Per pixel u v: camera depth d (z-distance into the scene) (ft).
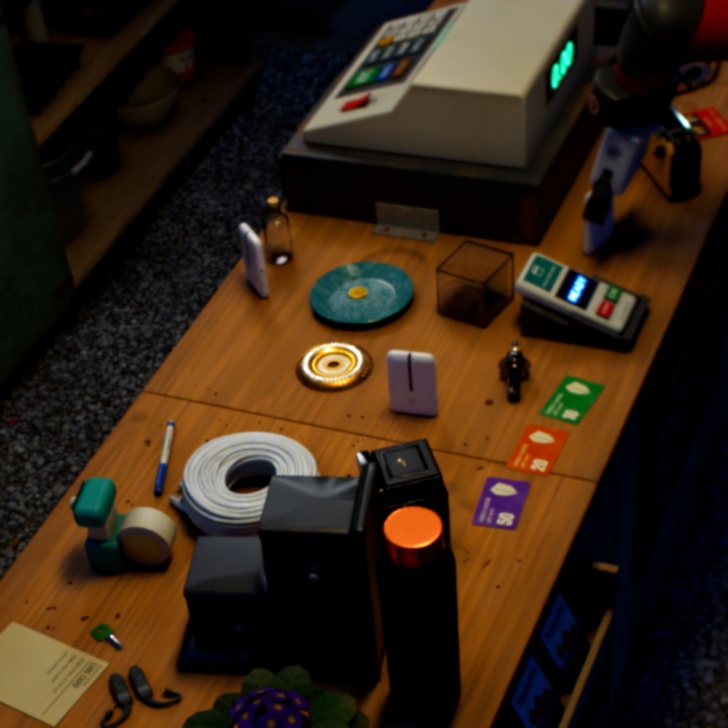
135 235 13.241
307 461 6.212
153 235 13.302
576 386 6.560
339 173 7.501
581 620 6.624
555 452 6.295
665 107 6.425
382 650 5.629
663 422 7.610
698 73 6.274
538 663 6.395
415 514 4.952
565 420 6.421
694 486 9.492
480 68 7.083
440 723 5.420
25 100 11.099
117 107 14.146
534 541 5.967
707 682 9.127
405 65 7.536
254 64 14.483
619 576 7.733
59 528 6.410
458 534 6.053
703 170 7.543
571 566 6.413
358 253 7.474
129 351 12.203
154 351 12.175
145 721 5.619
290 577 5.377
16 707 5.751
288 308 7.245
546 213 7.286
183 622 5.936
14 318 11.613
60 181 12.339
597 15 8.010
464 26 7.380
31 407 11.903
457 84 7.013
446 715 5.441
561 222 7.411
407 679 5.292
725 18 6.059
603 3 7.971
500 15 7.405
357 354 6.877
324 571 5.322
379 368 6.839
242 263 7.556
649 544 8.102
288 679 5.177
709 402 8.942
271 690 5.061
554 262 6.818
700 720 8.950
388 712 5.487
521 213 7.203
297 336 7.086
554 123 7.396
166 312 12.505
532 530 6.010
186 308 12.514
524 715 6.049
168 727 5.584
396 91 7.379
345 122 7.397
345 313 7.133
